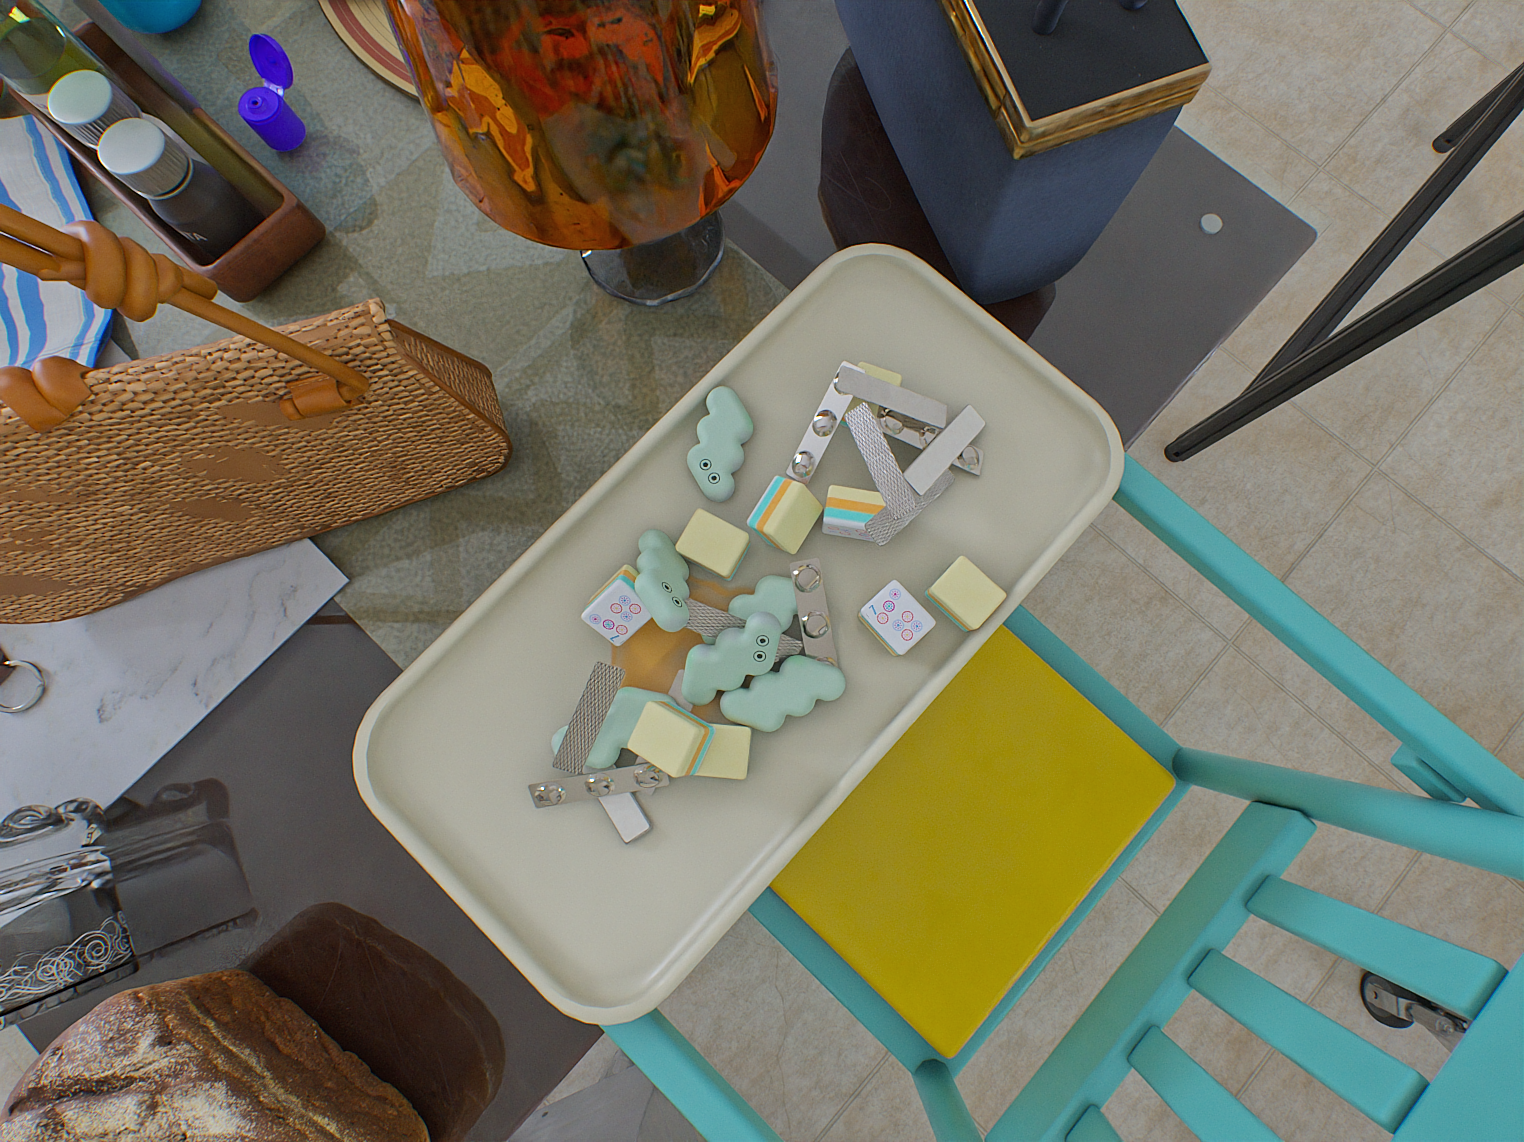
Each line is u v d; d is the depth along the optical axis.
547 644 0.348
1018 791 0.550
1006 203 0.334
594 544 0.356
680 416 0.356
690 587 0.352
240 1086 0.295
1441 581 1.166
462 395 0.352
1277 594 0.363
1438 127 1.312
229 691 0.394
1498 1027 0.279
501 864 0.330
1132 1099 1.035
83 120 0.363
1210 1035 1.049
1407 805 0.375
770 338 0.370
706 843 0.332
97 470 0.306
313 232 0.433
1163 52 0.294
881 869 0.540
